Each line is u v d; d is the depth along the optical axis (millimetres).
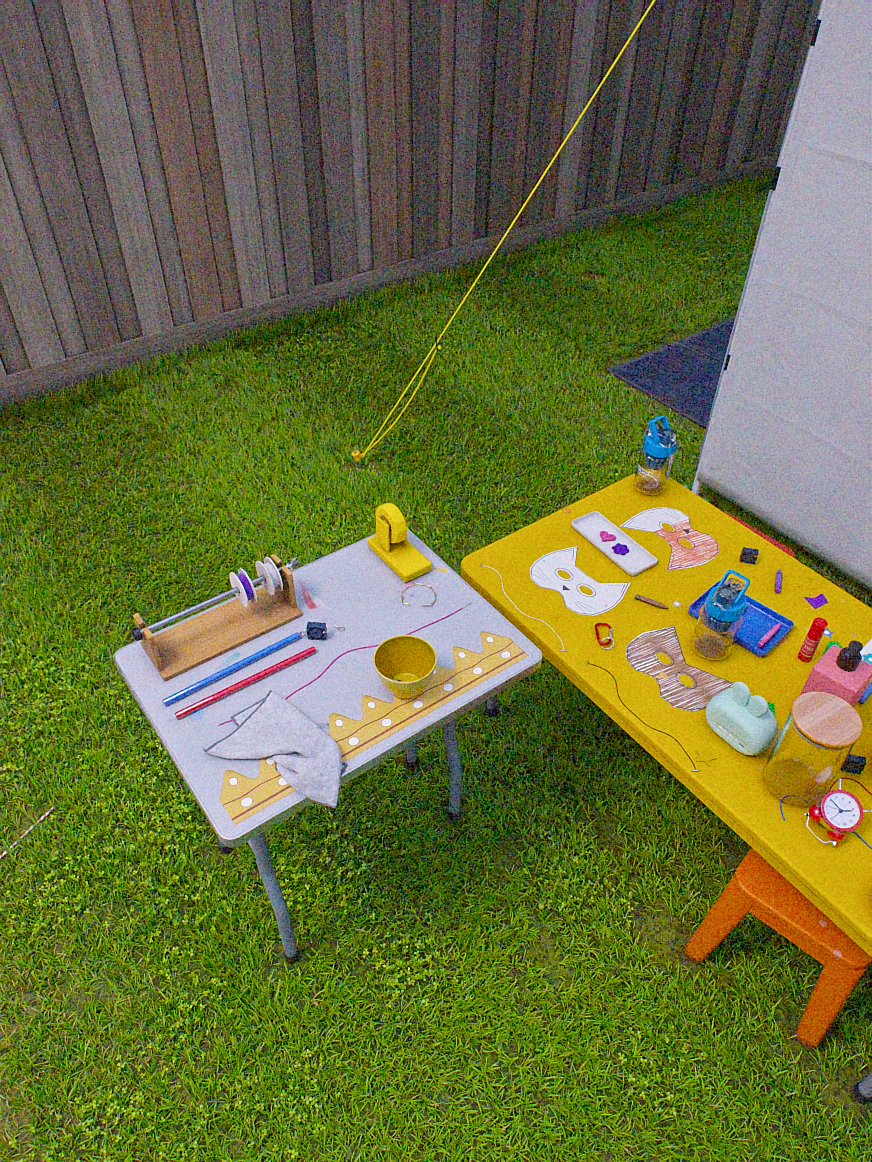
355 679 1407
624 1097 1499
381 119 3318
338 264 3571
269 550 2569
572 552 1823
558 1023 1598
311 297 3582
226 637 1460
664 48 3981
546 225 4146
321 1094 1500
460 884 1800
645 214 4443
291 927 1597
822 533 2377
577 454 2919
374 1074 1524
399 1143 1447
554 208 4127
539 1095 1515
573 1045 1567
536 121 3764
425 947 1687
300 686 1395
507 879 1812
